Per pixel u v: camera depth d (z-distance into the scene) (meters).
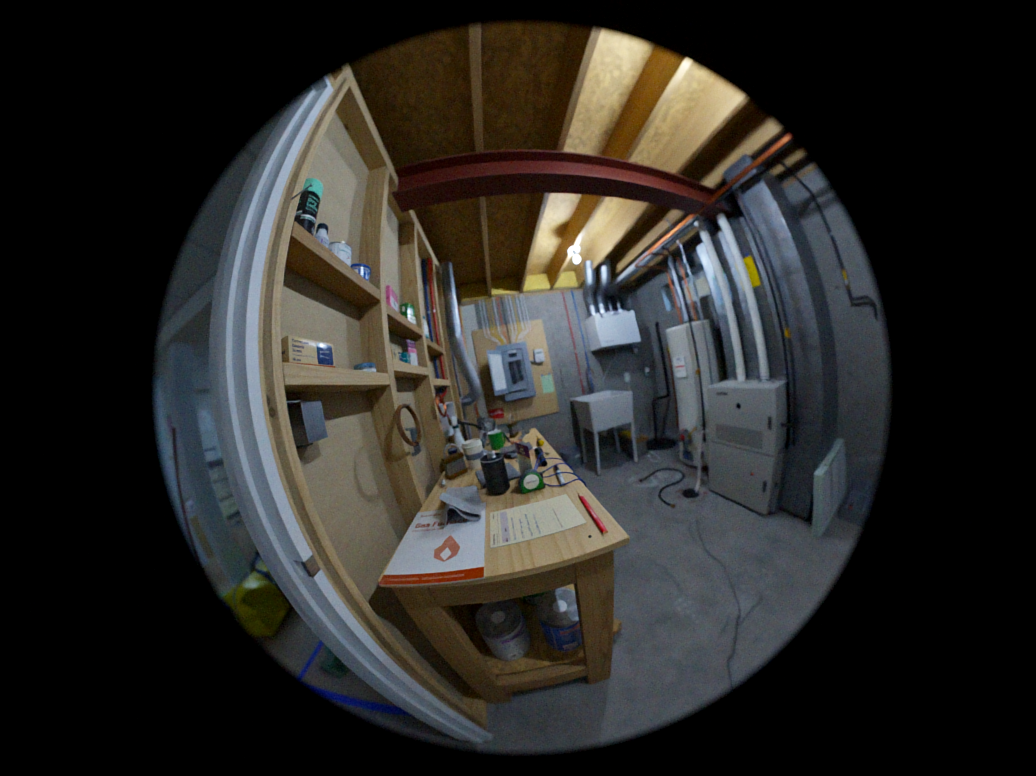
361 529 0.387
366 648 0.159
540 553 0.343
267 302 0.184
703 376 1.555
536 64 0.344
